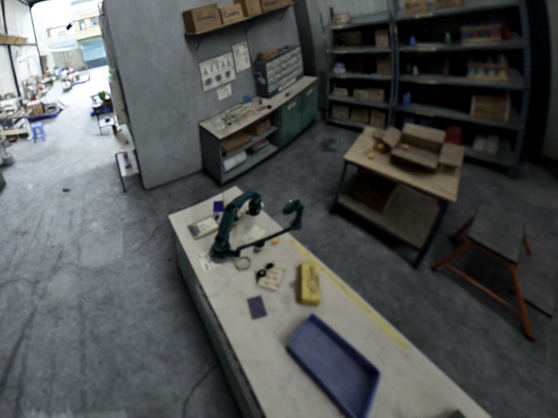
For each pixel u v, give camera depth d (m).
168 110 2.551
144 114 2.534
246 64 2.656
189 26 2.538
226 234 0.585
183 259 0.839
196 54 2.652
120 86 2.847
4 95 7.332
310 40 2.591
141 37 2.646
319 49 2.386
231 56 2.658
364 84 1.382
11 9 10.543
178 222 0.992
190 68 2.627
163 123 2.528
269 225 0.613
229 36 2.704
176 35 2.669
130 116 2.524
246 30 2.667
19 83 9.338
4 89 7.586
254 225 0.680
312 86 2.099
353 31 1.539
